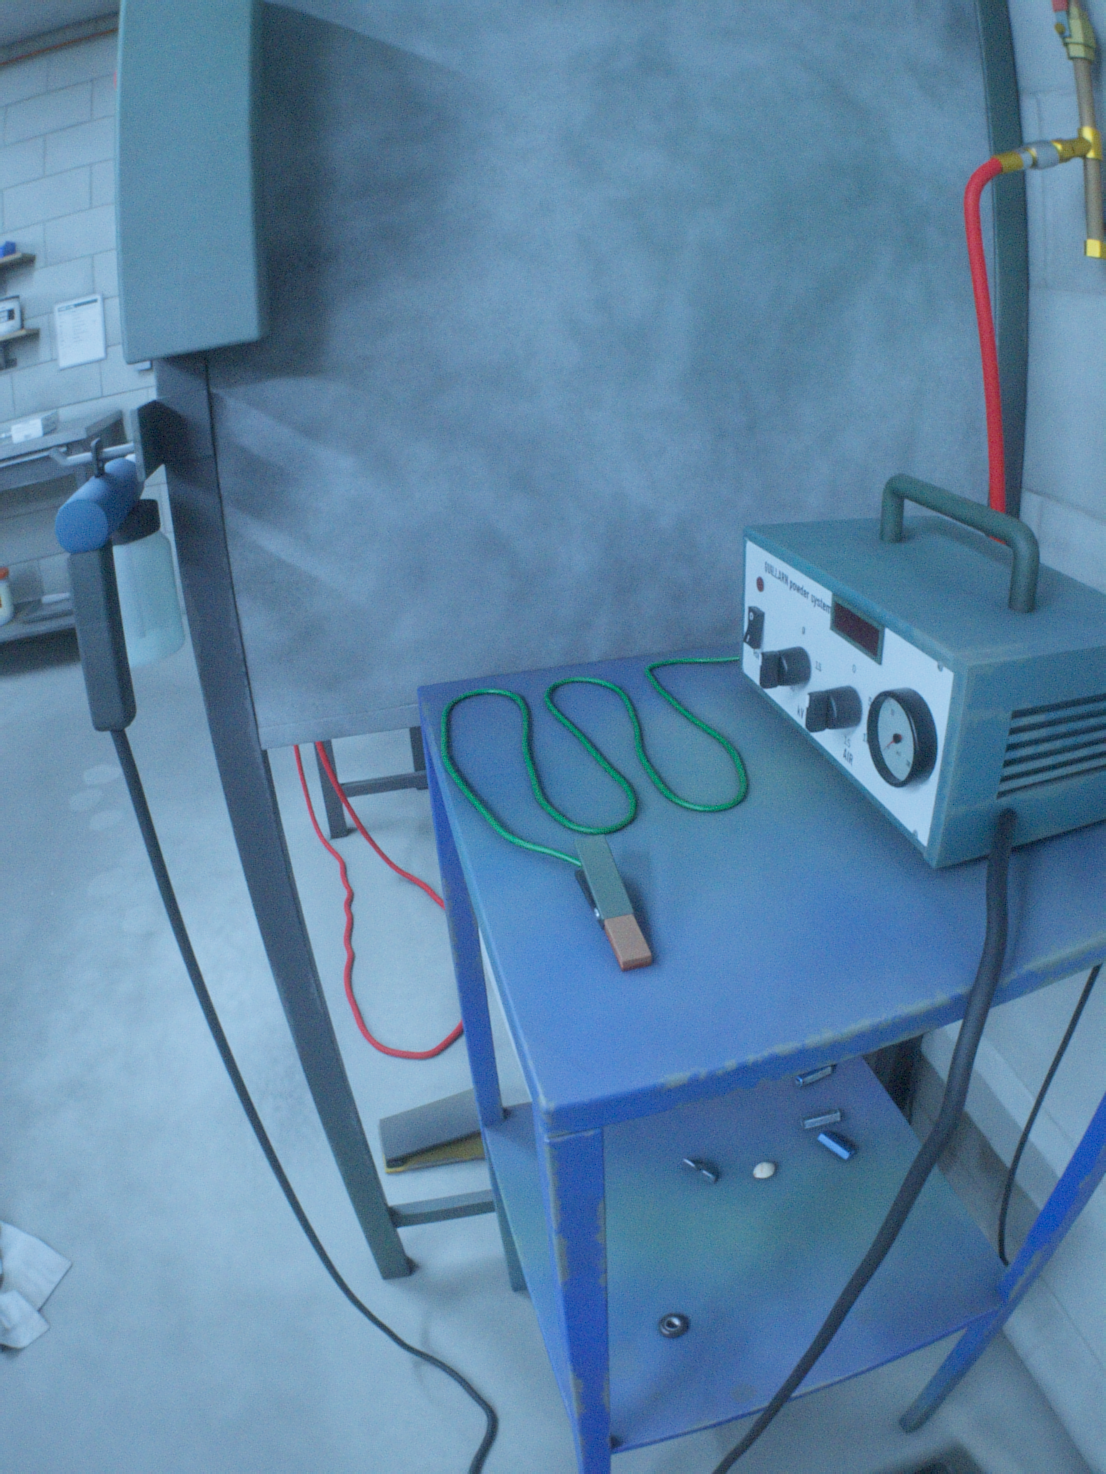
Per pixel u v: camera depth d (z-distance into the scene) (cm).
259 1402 87.1
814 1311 66.8
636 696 67.0
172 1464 75.6
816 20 56.6
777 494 74.6
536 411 66.9
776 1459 80.1
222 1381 89.2
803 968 40.4
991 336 59.0
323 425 63.2
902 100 61.2
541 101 56.1
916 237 67.3
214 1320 98.1
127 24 37.9
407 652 72.4
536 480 69.2
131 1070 140.9
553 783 56.3
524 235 60.7
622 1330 66.8
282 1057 146.4
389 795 225.3
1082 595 49.3
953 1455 75.6
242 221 46.7
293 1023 84.6
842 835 49.9
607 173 59.9
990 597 48.7
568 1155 35.4
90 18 235.9
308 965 82.1
